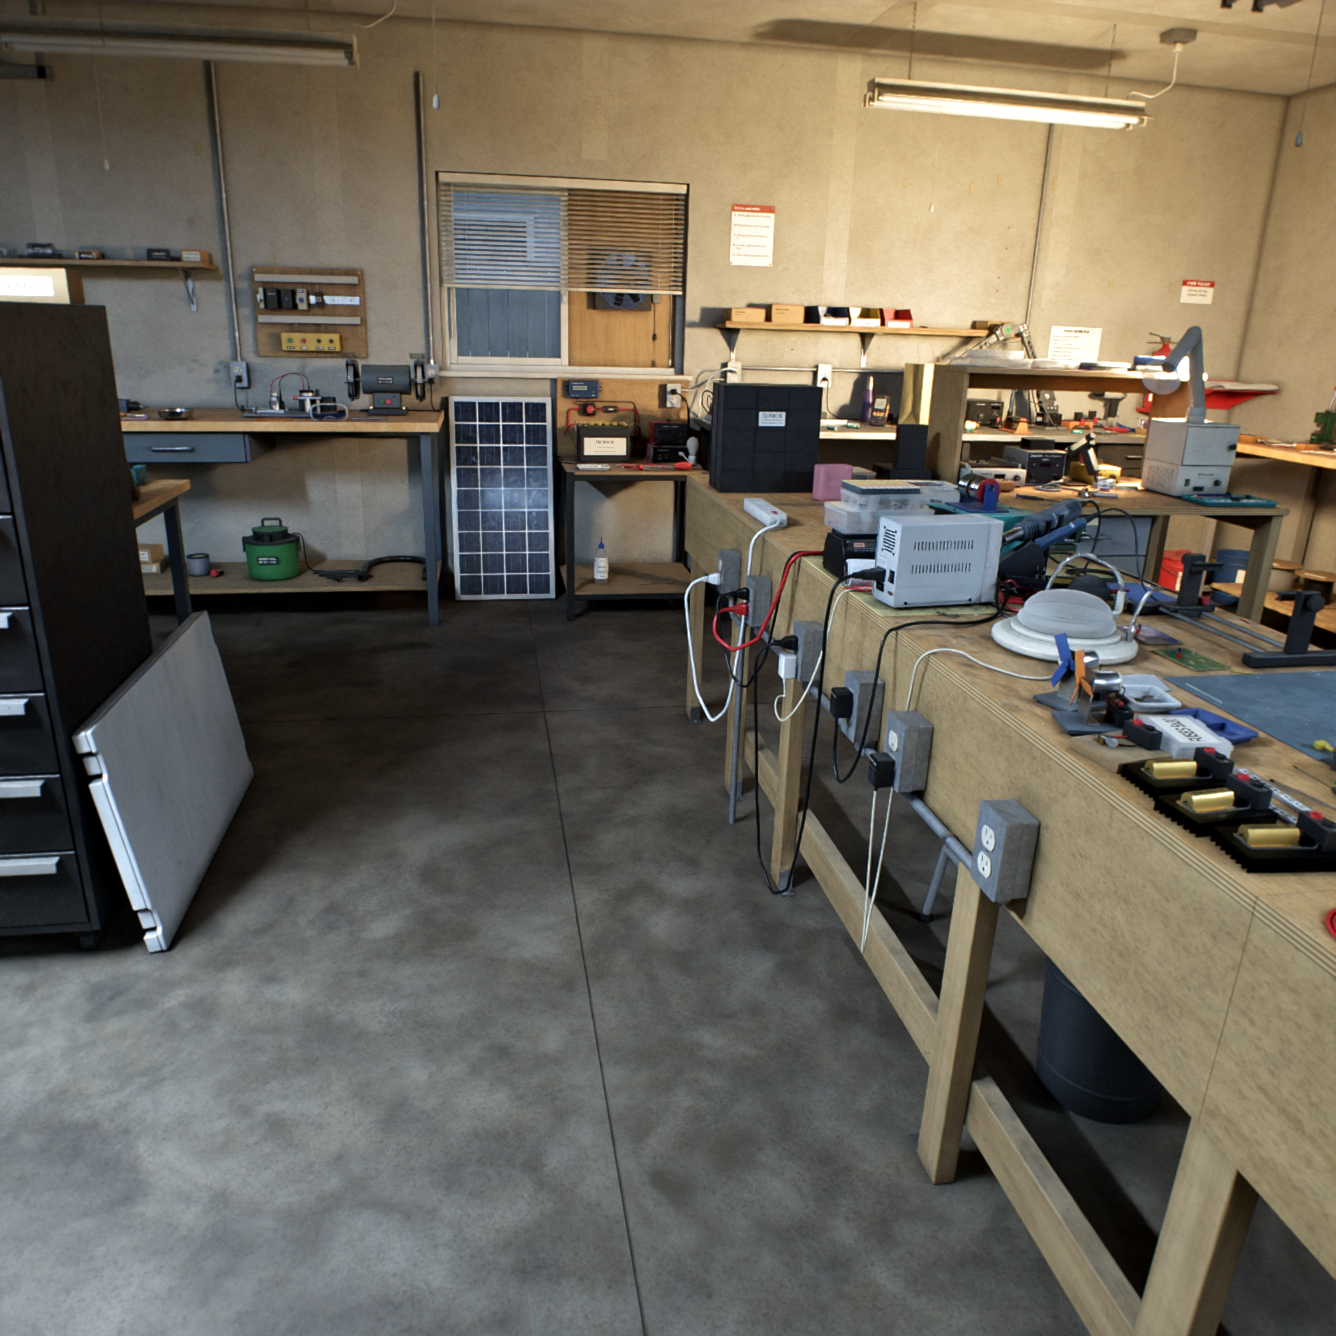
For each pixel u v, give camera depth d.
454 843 2.672
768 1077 1.862
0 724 1.917
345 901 2.387
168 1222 1.513
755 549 2.538
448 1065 1.867
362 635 4.413
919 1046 1.765
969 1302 1.426
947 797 1.497
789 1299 1.426
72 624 2.006
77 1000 2.004
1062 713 1.280
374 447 4.895
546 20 4.330
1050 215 5.103
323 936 2.248
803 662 2.034
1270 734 1.250
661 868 2.579
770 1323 1.389
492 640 4.396
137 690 2.252
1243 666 1.521
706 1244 1.511
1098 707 1.313
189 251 4.358
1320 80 4.774
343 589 4.500
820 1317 1.400
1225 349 5.513
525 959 2.191
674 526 5.291
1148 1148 1.712
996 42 4.433
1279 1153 0.860
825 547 2.040
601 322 4.987
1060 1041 1.778
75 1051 1.863
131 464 4.721
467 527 4.959
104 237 4.395
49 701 1.924
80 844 2.027
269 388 4.722
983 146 4.934
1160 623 1.742
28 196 4.290
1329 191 4.888
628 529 5.253
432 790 2.971
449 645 4.311
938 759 1.524
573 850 2.655
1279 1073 0.859
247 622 4.554
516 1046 1.923
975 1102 1.557
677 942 2.269
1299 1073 0.837
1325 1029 0.809
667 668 4.100
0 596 1.842
